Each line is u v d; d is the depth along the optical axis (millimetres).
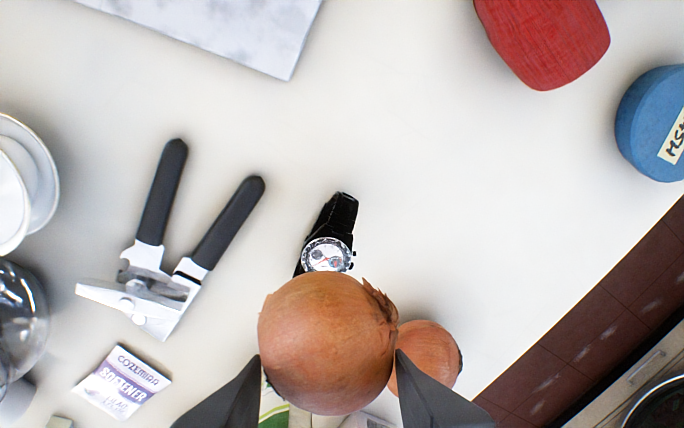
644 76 337
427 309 423
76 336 409
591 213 394
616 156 373
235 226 356
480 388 472
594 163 374
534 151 366
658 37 332
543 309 435
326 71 329
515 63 296
